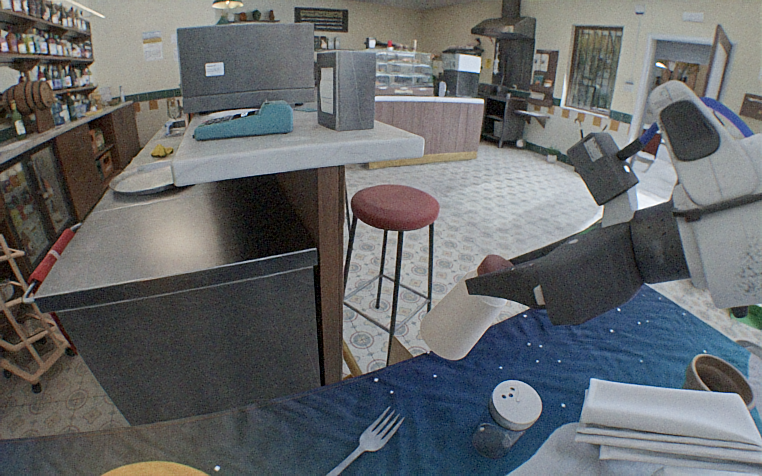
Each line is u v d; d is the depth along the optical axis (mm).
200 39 759
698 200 105
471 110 4151
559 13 4092
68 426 942
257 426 401
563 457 331
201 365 618
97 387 1142
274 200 803
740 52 2008
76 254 550
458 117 4119
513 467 333
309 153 495
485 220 2742
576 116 4339
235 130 541
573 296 143
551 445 351
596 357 482
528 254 262
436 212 1131
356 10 6773
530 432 376
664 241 132
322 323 691
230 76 835
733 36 2025
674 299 1628
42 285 451
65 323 462
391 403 442
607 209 167
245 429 395
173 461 336
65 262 521
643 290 642
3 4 1566
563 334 545
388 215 1081
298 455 365
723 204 93
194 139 556
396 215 1078
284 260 586
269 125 553
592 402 347
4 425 856
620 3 3146
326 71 584
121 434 356
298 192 696
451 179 3718
